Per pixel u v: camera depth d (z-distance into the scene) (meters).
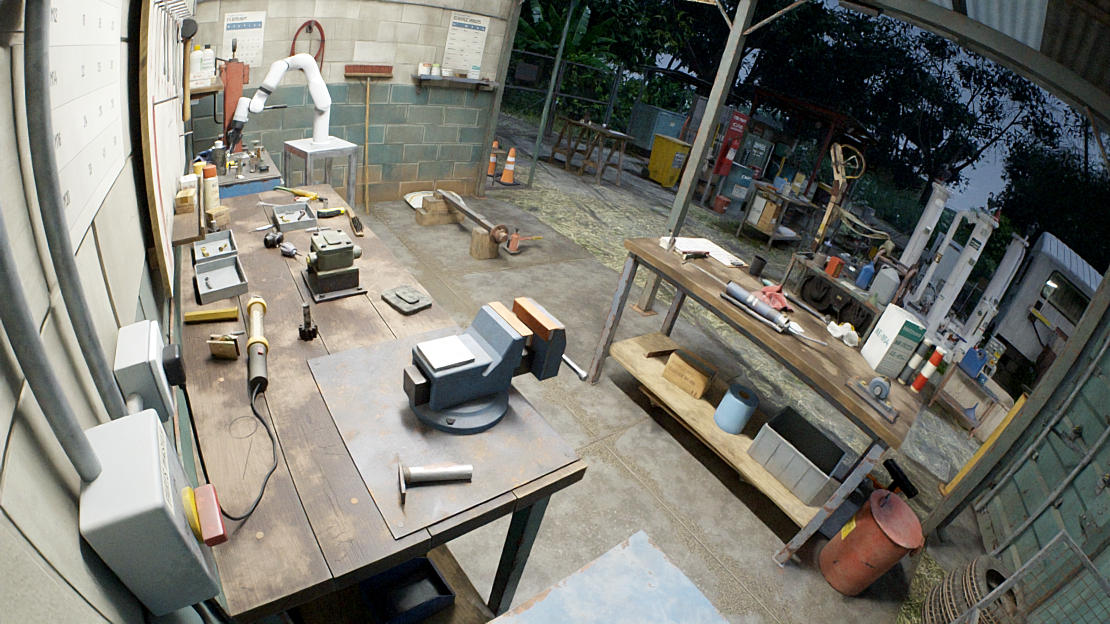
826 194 9.834
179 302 0.979
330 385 0.910
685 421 2.436
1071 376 1.336
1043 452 1.988
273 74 1.849
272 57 2.681
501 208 4.691
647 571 0.712
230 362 0.893
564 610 0.633
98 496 0.205
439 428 0.885
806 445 2.158
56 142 0.191
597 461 2.200
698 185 8.127
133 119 0.495
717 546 1.948
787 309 1.929
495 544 1.739
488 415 0.917
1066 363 1.304
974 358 3.269
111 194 0.389
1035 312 4.735
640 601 0.667
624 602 0.661
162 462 0.251
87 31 0.203
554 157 7.556
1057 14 0.659
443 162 4.382
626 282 2.245
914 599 1.867
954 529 2.366
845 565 1.792
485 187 5.204
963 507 1.967
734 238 6.114
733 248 5.668
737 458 2.095
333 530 0.676
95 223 0.325
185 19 0.756
